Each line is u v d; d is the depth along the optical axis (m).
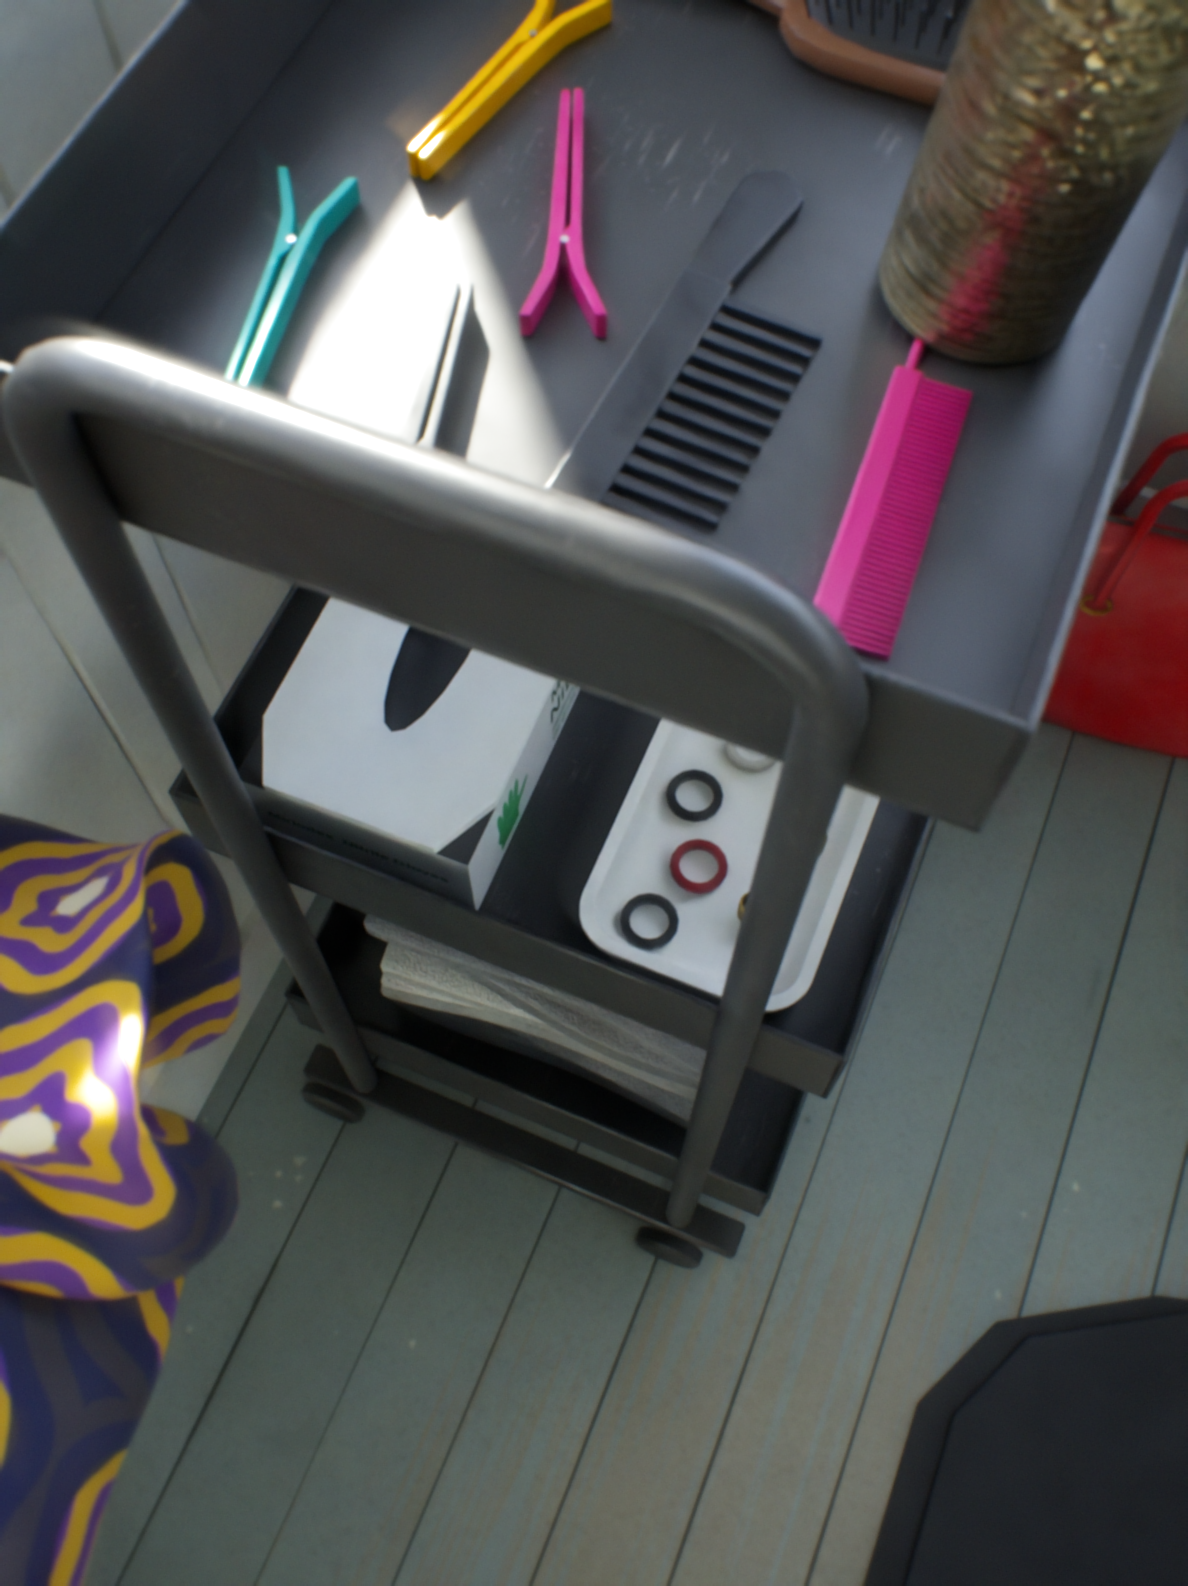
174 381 0.380
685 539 0.360
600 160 0.553
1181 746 1.245
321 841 0.745
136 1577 1.004
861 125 0.561
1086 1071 1.155
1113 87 0.405
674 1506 1.022
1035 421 0.499
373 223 0.539
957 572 0.472
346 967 1.056
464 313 0.505
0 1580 0.425
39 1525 0.441
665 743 0.769
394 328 0.517
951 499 0.485
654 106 0.566
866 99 0.567
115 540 0.473
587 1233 1.102
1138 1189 1.116
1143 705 1.212
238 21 0.535
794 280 0.527
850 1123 1.138
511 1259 1.094
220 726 0.735
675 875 0.747
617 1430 1.043
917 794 0.429
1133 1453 1.027
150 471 0.448
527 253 0.533
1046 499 0.485
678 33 0.584
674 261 0.531
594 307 0.506
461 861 0.695
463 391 0.505
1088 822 1.249
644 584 0.359
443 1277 1.089
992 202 0.450
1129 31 0.390
